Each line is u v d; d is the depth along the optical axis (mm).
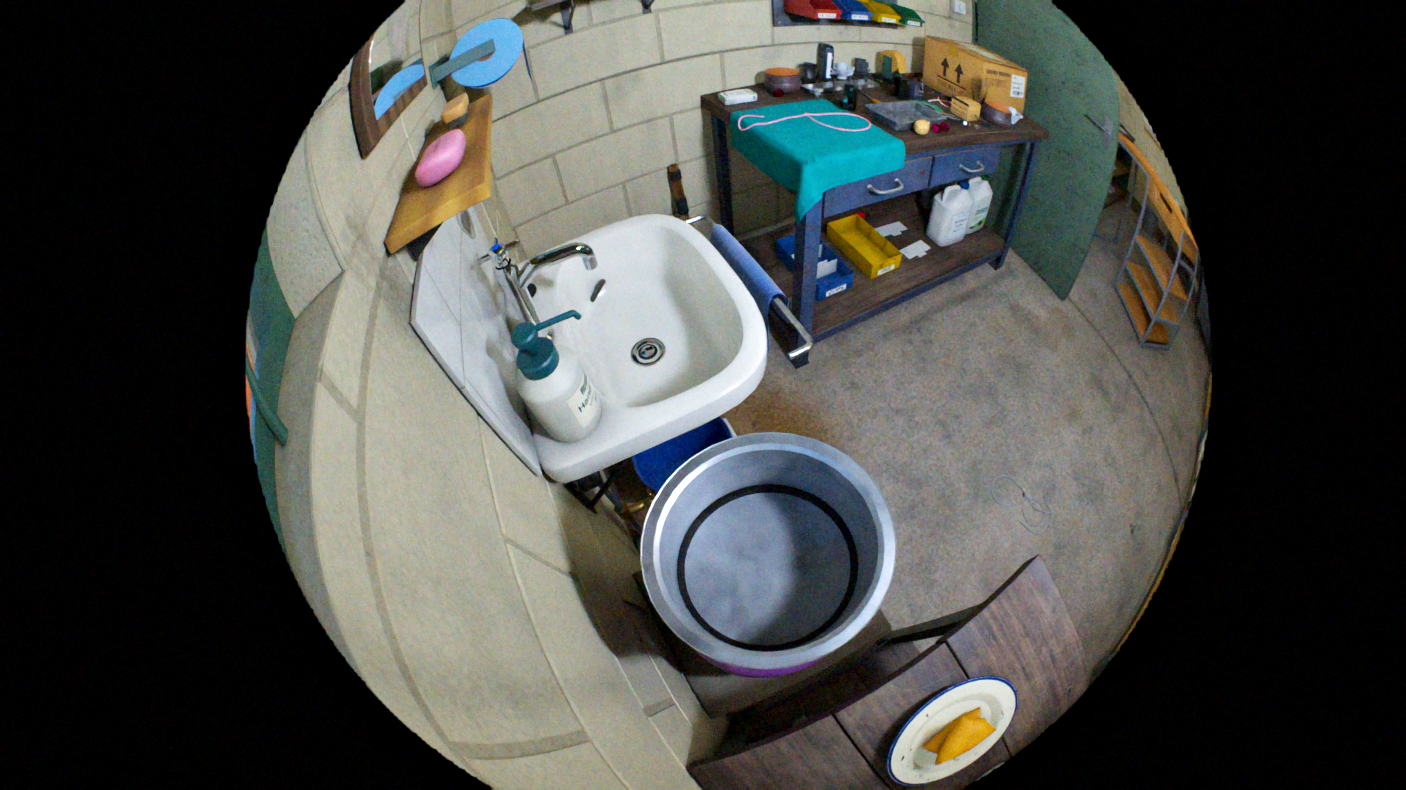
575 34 947
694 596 459
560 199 1357
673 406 612
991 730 267
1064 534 1141
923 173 1197
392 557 161
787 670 555
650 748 318
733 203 1712
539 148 1185
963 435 1443
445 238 466
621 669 441
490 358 526
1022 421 1443
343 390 175
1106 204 2323
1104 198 1237
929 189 1983
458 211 306
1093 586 963
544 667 262
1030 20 956
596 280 907
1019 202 1599
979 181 1694
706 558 486
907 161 1134
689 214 1658
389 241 281
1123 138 1300
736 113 1160
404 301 312
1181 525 707
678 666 760
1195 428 1125
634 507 997
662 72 1180
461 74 539
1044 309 1770
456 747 82
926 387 1575
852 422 1517
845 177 1030
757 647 416
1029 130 1213
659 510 419
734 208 1733
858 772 313
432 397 319
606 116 1218
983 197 1699
